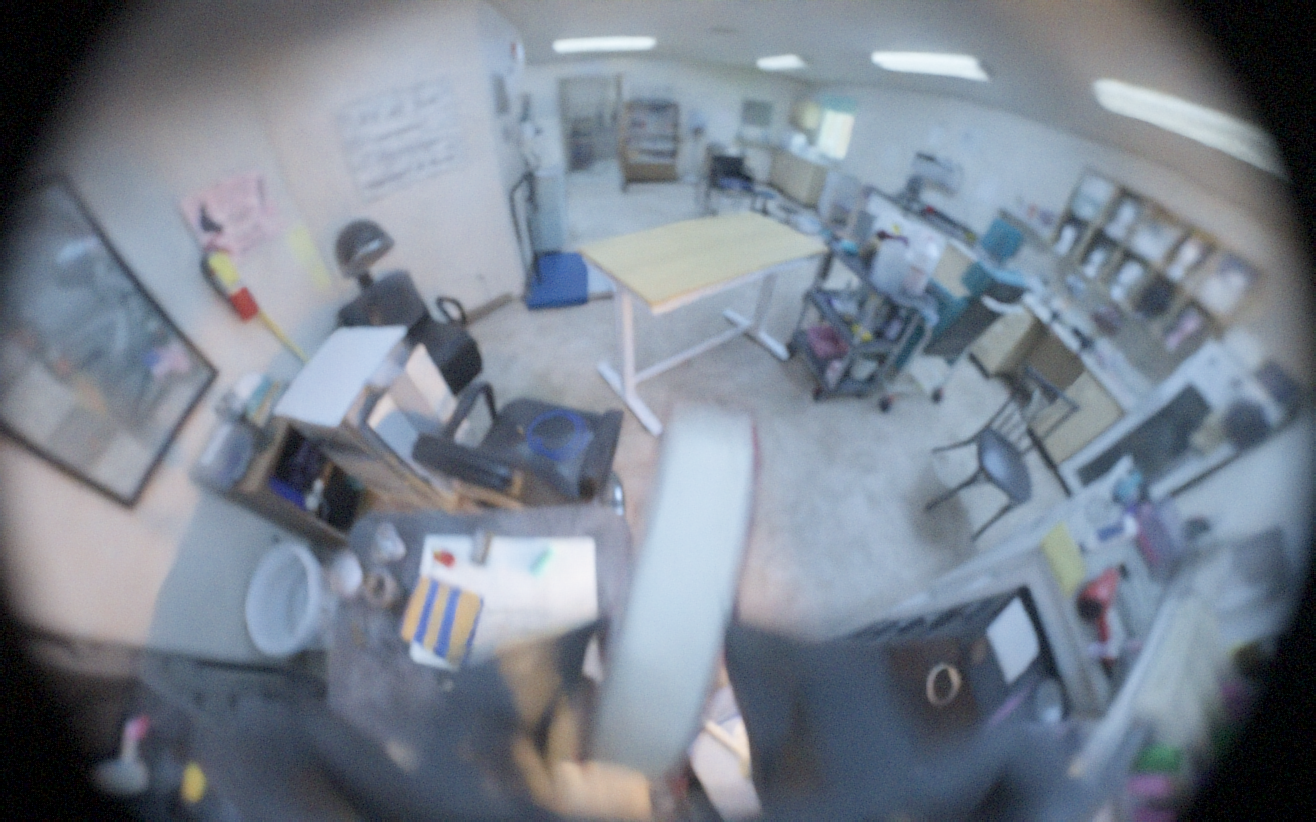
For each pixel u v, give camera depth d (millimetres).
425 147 1340
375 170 1214
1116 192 689
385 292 1494
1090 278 1166
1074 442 1262
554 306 2457
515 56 1728
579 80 5641
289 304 1074
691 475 122
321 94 731
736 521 115
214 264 556
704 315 2445
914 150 2608
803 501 1496
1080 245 1090
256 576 691
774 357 2162
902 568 1228
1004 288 1007
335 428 685
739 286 2756
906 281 1283
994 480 1023
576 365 2073
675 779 70
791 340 2291
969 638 416
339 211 1206
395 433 848
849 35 1357
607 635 107
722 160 3401
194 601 398
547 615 405
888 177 3194
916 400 1943
